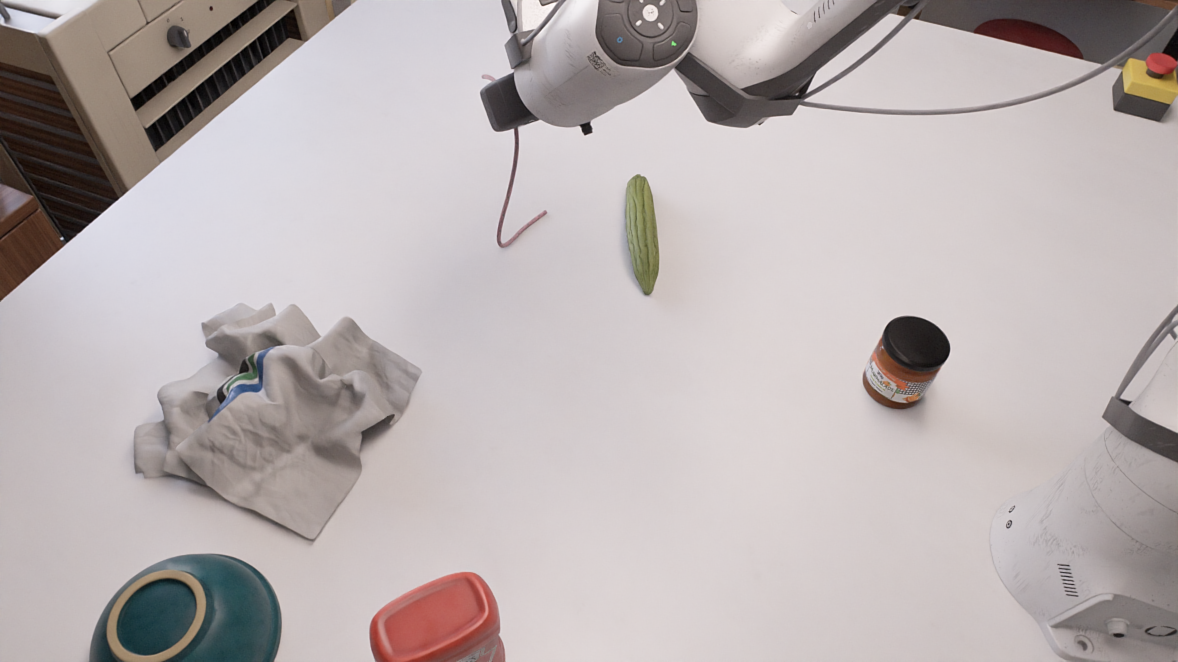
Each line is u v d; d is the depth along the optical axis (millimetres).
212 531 699
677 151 1064
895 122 1124
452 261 921
